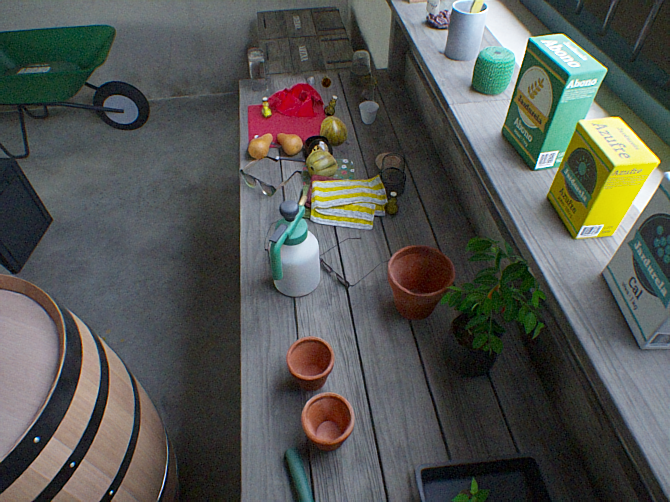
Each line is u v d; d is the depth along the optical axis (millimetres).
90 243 2507
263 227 1354
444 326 1123
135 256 2440
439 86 966
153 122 3268
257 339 1107
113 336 2121
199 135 3155
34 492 916
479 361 972
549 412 980
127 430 1167
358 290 1198
